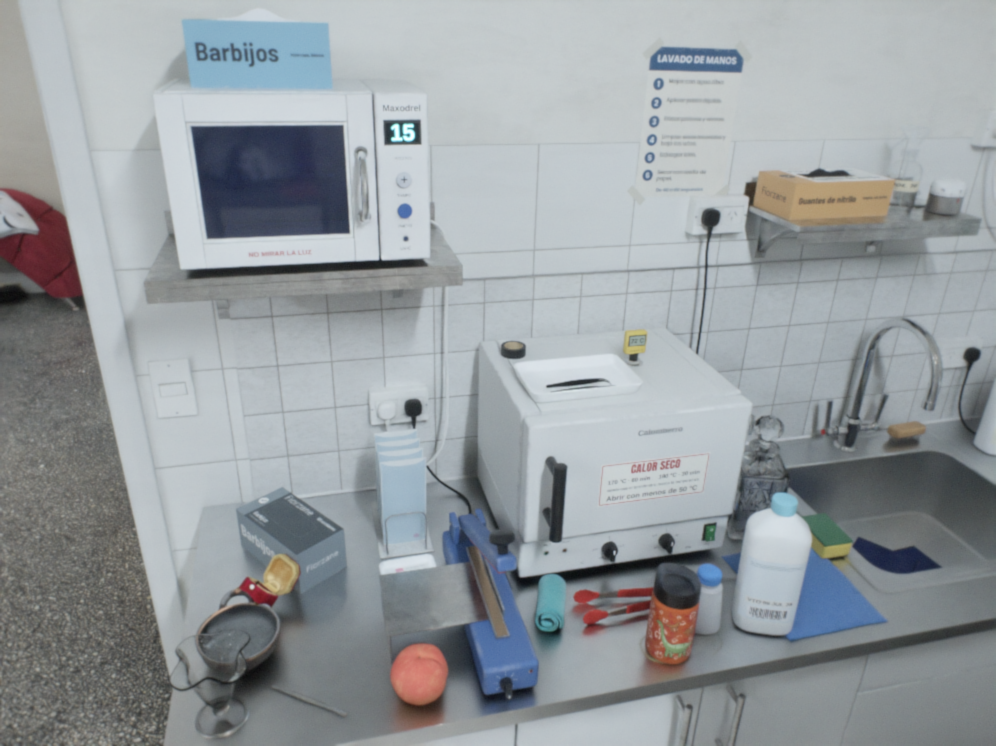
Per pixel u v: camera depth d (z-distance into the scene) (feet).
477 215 4.614
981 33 4.925
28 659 7.558
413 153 3.538
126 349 4.391
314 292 3.698
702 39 4.495
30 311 16.100
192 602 4.190
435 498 5.143
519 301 4.900
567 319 5.042
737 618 4.086
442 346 4.902
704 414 4.122
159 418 4.667
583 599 4.251
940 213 4.800
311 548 4.219
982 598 4.369
